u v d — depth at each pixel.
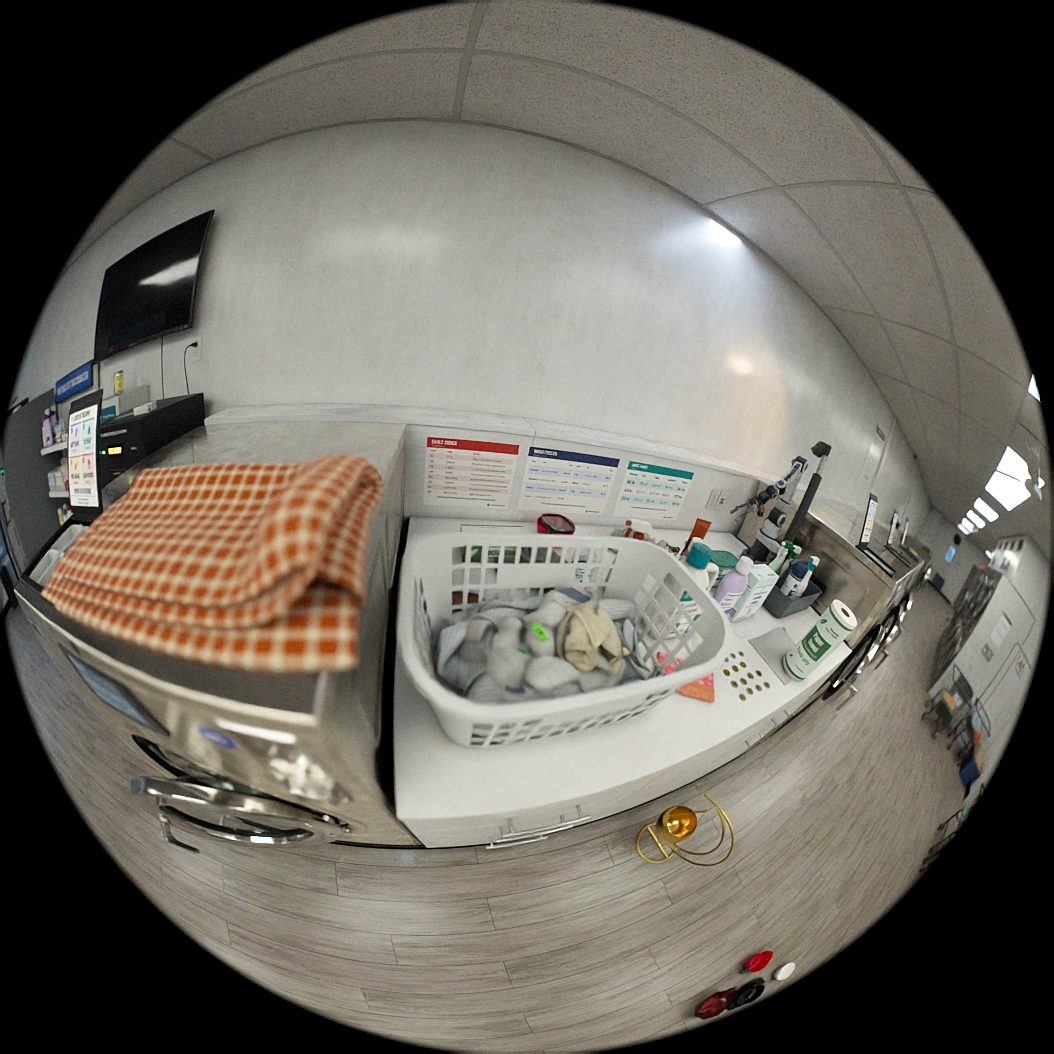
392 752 0.595
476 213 0.852
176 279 0.492
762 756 1.387
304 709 0.203
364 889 0.609
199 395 0.812
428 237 0.872
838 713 1.603
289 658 0.231
